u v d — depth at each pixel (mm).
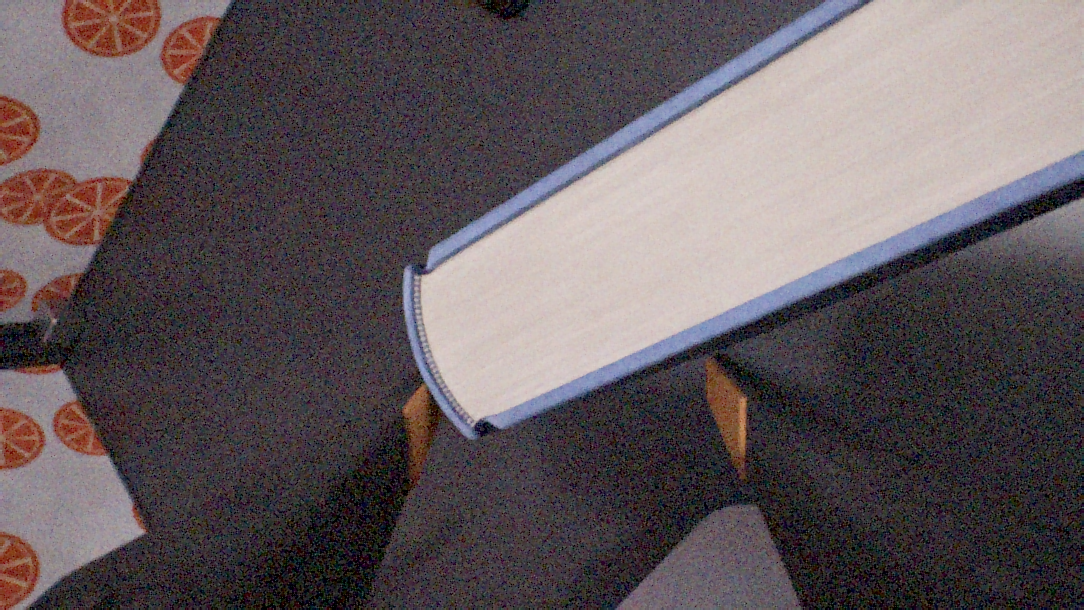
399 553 465
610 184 130
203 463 559
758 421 121
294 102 495
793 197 115
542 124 401
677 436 370
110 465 613
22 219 546
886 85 108
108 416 620
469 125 425
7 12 431
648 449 378
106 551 561
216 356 547
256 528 81
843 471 90
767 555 298
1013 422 298
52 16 449
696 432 365
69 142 522
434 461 448
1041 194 97
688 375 365
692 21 357
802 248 114
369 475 110
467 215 428
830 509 87
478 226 141
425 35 438
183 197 558
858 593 79
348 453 106
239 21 519
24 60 458
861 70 109
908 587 67
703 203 122
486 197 421
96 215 587
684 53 360
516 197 137
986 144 102
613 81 379
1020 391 296
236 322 534
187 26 512
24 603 501
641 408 379
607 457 390
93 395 630
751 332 199
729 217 120
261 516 84
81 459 600
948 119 104
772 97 116
